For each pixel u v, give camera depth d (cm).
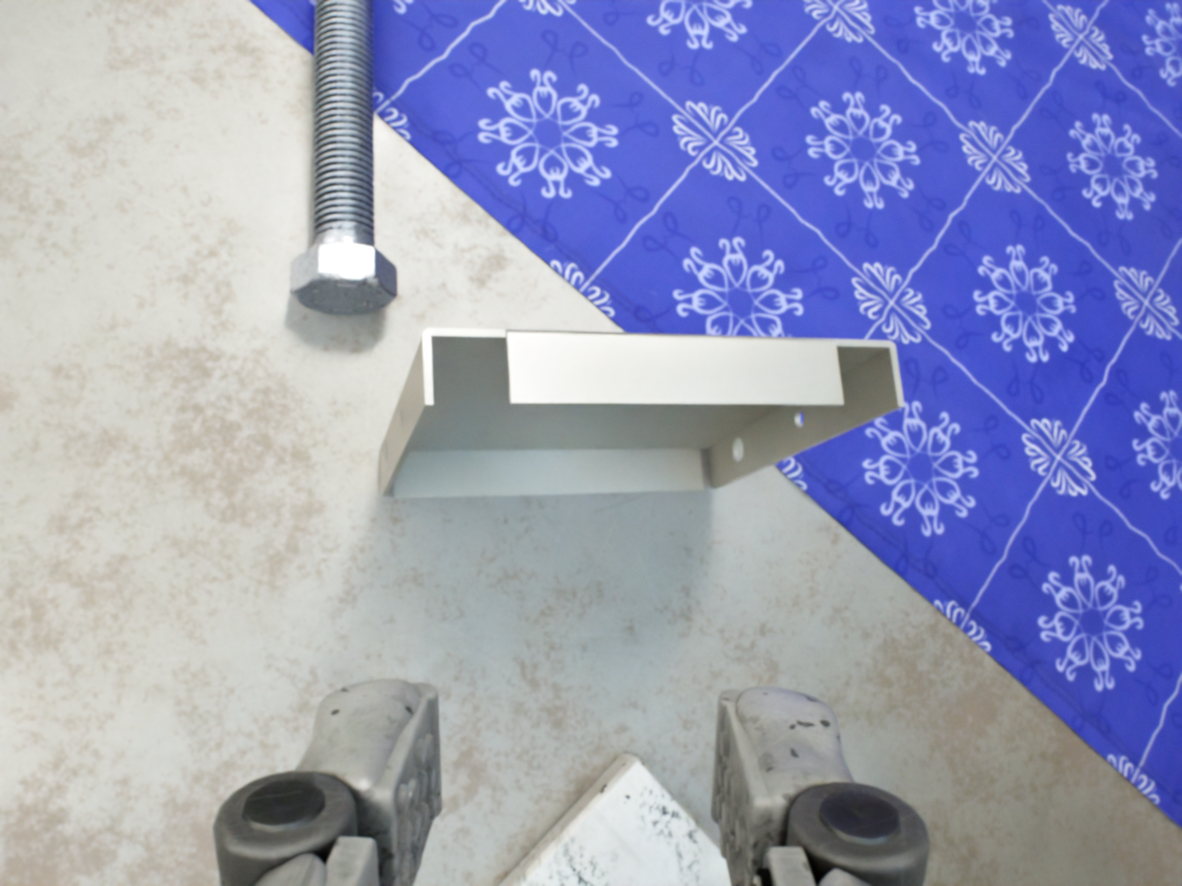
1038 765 32.4
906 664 31.8
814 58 36.1
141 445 26.4
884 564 32.3
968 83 38.1
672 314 32.0
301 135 29.7
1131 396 37.0
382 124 30.6
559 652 28.5
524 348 18.9
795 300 33.5
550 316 30.8
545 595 28.8
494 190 31.1
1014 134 38.3
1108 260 38.2
